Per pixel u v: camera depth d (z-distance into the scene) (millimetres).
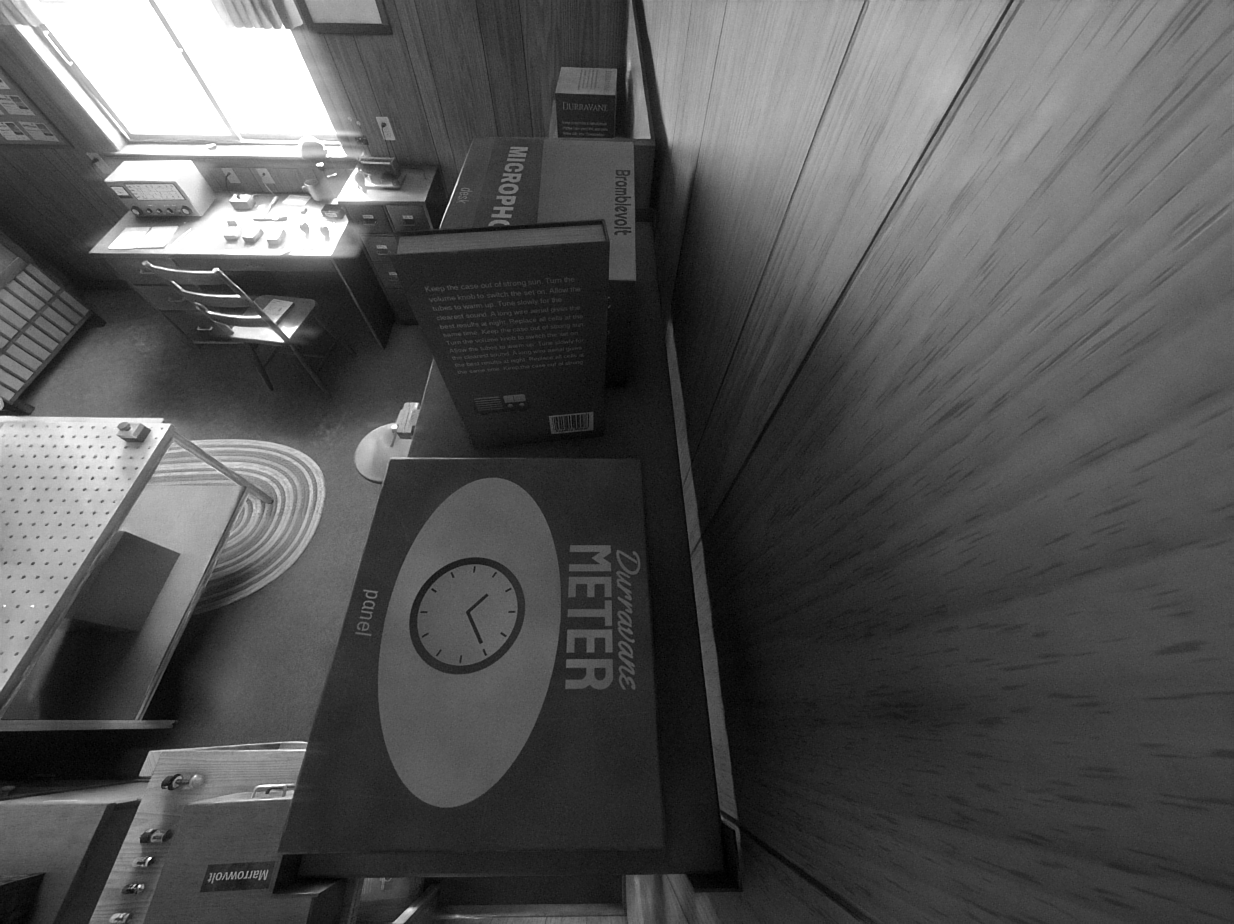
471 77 2311
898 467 170
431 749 236
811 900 238
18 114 2430
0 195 2813
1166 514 90
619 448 518
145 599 1940
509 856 328
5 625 1450
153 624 1934
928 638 155
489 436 498
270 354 2854
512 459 331
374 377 2997
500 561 290
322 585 2261
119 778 1835
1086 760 105
